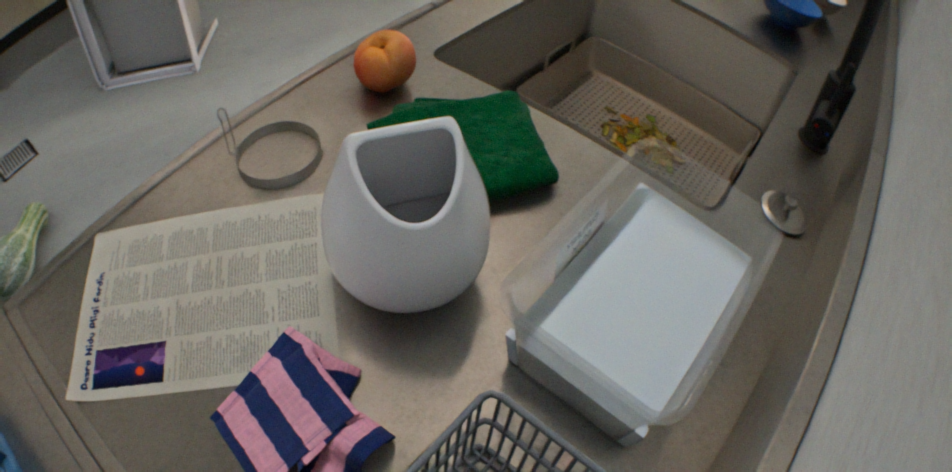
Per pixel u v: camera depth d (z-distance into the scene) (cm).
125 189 192.3
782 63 84.3
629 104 110.6
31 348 54.4
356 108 71.9
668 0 93.2
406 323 55.9
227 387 52.8
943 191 26.0
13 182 200.0
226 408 51.6
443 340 55.0
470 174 46.3
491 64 92.3
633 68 109.2
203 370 53.6
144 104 218.1
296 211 63.1
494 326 55.7
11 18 255.7
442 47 79.7
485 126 65.5
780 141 70.6
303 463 47.5
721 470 42.5
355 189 44.4
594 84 113.7
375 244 46.3
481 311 56.5
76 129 213.7
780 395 38.6
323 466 48.8
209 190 65.4
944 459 14.1
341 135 69.3
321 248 60.4
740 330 55.0
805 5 88.9
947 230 23.3
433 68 76.3
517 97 67.6
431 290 49.9
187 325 56.1
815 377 35.7
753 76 91.1
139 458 49.2
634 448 49.2
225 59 231.0
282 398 50.4
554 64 104.7
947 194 25.0
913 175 35.2
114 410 51.5
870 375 27.3
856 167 55.3
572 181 65.1
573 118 107.6
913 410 19.0
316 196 64.1
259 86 218.6
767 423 37.4
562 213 62.6
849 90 59.2
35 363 53.5
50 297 58.4
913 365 21.4
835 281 40.2
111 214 63.5
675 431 49.9
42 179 199.1
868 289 36.5
